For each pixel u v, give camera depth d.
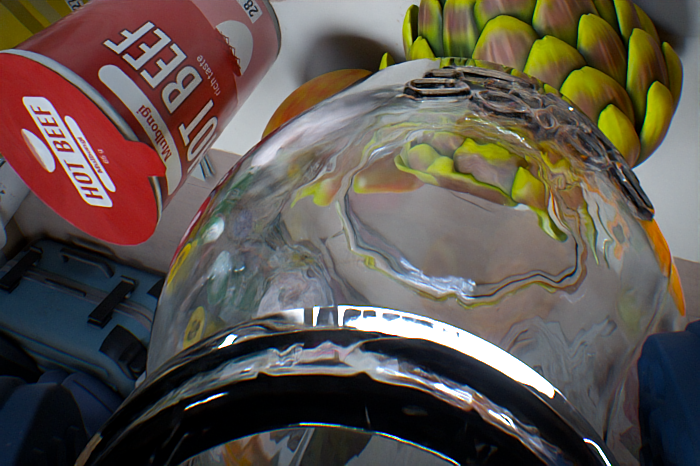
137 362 2.246
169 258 2.386
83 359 2.338
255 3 0.520
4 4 0.573
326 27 0.516
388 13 0.488
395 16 0.487
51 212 2.584
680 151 0.440
